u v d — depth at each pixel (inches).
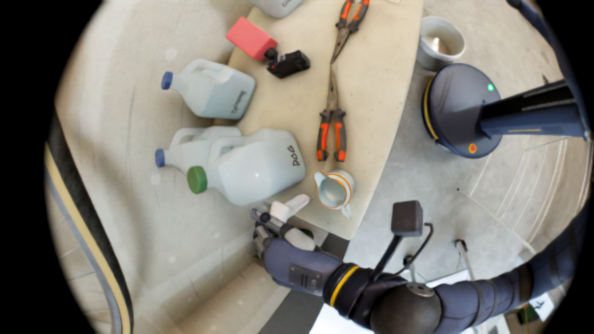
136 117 10.42
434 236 39.22
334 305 5.31
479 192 32.69
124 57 5.61
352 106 14.54
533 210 22.98
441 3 24.23
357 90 14.10
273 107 17.33
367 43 12.79
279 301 40.00
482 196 32.39
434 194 37.97
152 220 15.55
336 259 6.85
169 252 18.99
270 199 19.47
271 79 16.87
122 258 9.72
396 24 11.26
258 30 12.69
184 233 22.04
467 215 34.79
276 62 13.76
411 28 10.85
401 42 11.64
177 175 18.79
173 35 9.76
